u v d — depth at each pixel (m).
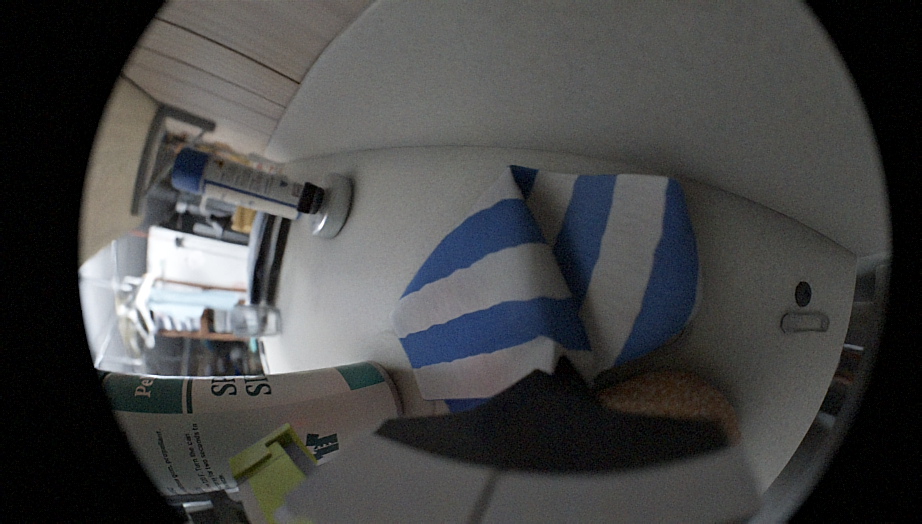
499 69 0.061
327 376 0.110
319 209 0.199
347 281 0.188
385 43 0.056
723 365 0.054
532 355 0.084
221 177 0.175
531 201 0.108
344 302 0.187
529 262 0.085
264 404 0.064
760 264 0.051
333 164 0.269
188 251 0.914
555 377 0.062
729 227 0.062
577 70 0.050
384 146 0.185
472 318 0.110
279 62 0.089
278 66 0.093
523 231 0.090
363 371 0.132
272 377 0.084
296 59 0.088
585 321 0.082
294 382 0.090
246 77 0.101
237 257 1.367
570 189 0.097
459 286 0.111
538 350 0.083
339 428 0.089
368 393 0.118
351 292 0.182
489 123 0.100
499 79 0.066
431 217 0.143
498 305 0.098
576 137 0.086
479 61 0.059
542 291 0.080
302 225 0.303
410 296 0.123
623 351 0.069
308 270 0.254
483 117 0.096
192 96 0.115
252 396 0.062
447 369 0.115
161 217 1.098
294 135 0.210
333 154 0.281
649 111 0.052
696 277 0.059
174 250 0.783
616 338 0.072
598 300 0.080
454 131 0.121
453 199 0.137
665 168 0.075
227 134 0.400
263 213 0.308
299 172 0.407
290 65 0.094
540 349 0.082
